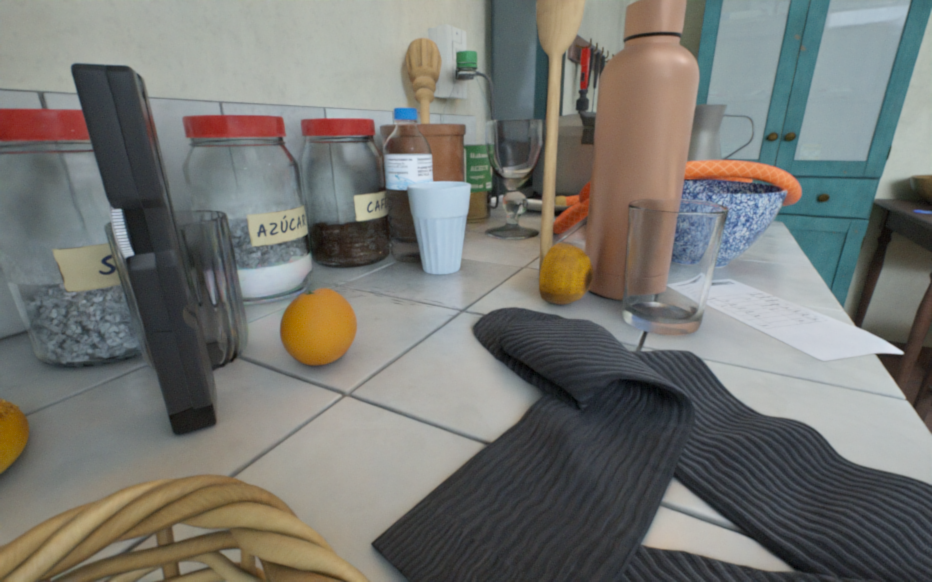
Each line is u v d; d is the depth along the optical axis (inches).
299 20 21.38
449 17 32.55
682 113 13.77
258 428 9.32
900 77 60.97
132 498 3.87
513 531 6.67
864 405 9.82
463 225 18.96
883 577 5.82
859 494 6.99
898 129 73.53
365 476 7.97
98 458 8.50
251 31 19.34
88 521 3.63
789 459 7.85
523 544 6.44
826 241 70.60
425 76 26.72
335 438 8.97
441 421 9.47
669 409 9.01
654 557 6.23
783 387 10.54
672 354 10.75
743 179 22.56
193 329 8.64
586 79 58.27
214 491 3.87
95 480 7.96
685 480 7.65
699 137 42.55
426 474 8.00
